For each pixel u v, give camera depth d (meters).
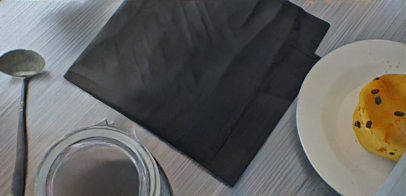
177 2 0.559
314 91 0.503
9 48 0.540
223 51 0.534
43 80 0.524
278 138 0.500
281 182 0.482
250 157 0.490
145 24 0.547
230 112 0.506
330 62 0.515
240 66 0.527
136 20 0.549
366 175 0.475
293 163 0.490
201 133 0.497
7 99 0.516
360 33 0.550
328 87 0.506
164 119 0.502
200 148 0.489
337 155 0.479
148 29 0.545
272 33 0.543
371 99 0.460
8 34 0.547
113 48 0.535
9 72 0.519
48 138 0.499
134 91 0.515
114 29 0.542
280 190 0.479
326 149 0.479
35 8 0.561
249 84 0.519
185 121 0.502
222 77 0.522
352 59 0.518
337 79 0.511
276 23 0.549
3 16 0.556
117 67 0.526
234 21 0.549
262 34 0.543
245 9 0.556
